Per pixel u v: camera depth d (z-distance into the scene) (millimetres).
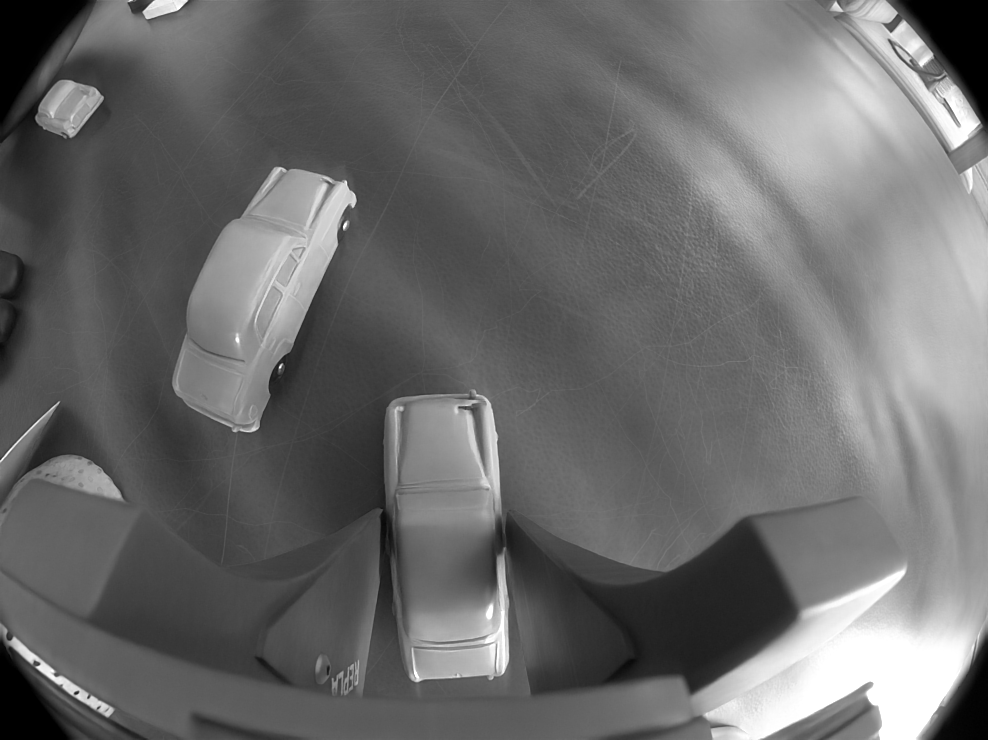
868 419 192
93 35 178
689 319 184
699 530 172
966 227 260
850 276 207
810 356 190
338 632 76
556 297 180
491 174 184
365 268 169
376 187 180
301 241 140
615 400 177
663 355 180
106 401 147
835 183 219
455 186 182
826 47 269
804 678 162
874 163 236
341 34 192
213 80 180
